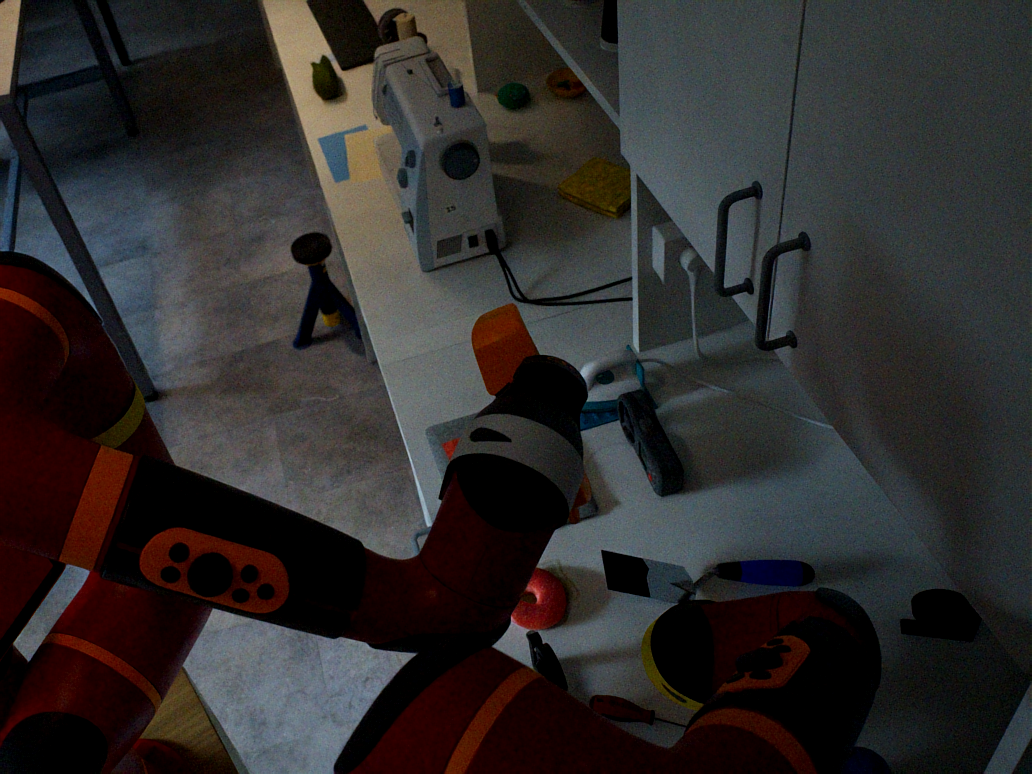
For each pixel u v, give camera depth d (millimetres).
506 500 716
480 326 923
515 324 903
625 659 1275
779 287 1021
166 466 735
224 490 739
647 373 1614
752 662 705
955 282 734
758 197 1003
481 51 2269
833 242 889
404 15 2056
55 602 2426
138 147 3942
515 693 585
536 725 568
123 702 962
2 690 953
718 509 1408
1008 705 1150
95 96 4329
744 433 1494
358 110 2377
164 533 701
